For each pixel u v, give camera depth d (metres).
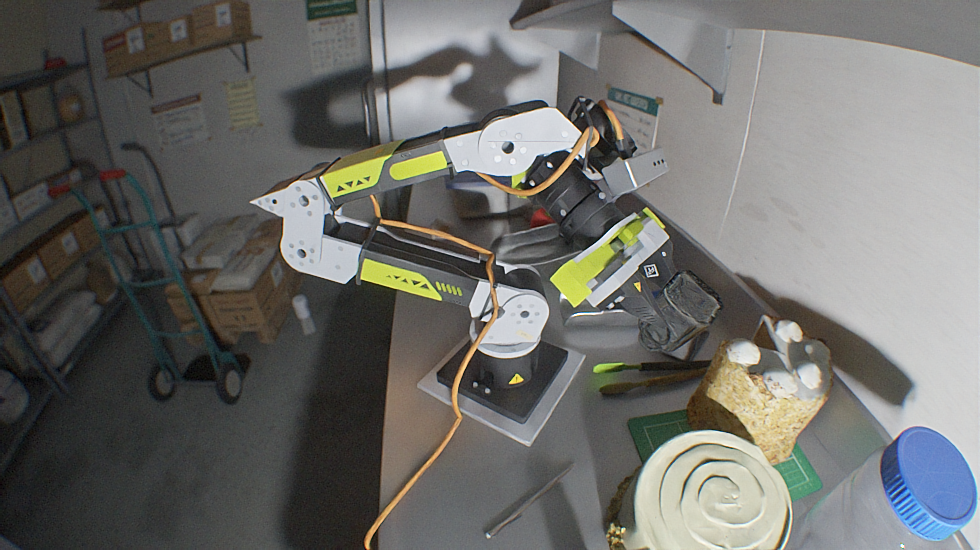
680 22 0.506
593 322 0.604
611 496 0.368
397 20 1.137
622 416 0.465
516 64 1.289
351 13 1.704
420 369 0.540
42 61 1.160
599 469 0.400
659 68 0.761
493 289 0.410
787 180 0.467
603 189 0.335
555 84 1.350
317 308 2.076
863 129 0.320
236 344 1.771
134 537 0.793
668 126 0.771
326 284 2.292
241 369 1.611
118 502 0.884
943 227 0.231
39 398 1.039
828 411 0.380
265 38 1.671
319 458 1.262
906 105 0.251
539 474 0.397
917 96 0.234
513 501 0.368
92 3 1.175
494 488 0.382
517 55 1.271
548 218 0.846
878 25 0.202
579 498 0.369
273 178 2.125
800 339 0.393
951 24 0.113
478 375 0.493
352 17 1.717
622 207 1.007
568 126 0.317
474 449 0.427
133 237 2.089
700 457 0.320
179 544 0.839
